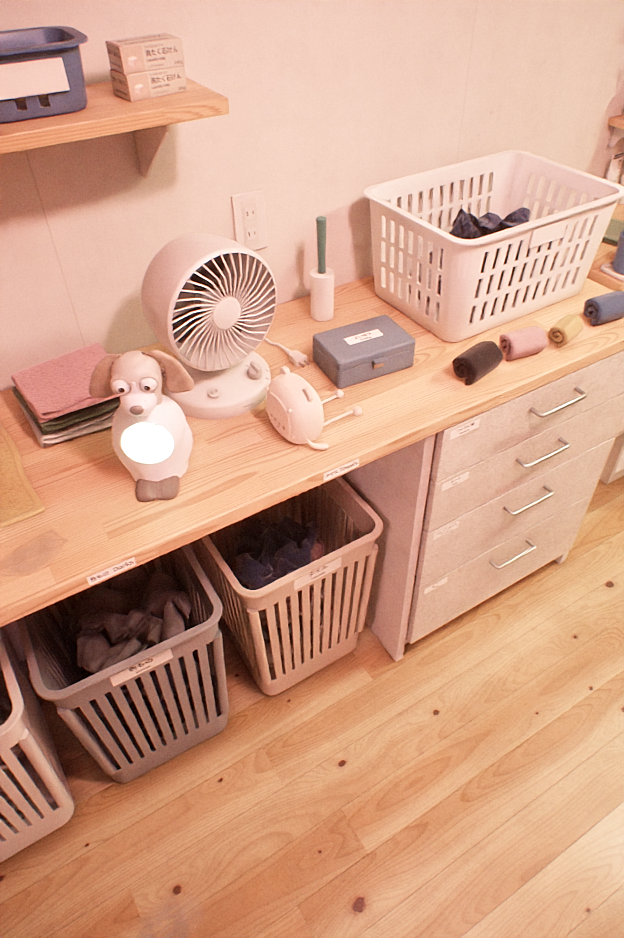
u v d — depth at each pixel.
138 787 1.510
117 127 0.892
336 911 1.326
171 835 1.434
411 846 1.411
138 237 1.203
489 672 1.710
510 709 1.635
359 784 1.508
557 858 1.390
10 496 1.018
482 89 1.416
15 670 1.386
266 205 1.303
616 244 1.642
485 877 1.366
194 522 0.978
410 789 1.498
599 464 1.640
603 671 1.707
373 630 1.792
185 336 1.115
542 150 1.618
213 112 0.948
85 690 1.191
